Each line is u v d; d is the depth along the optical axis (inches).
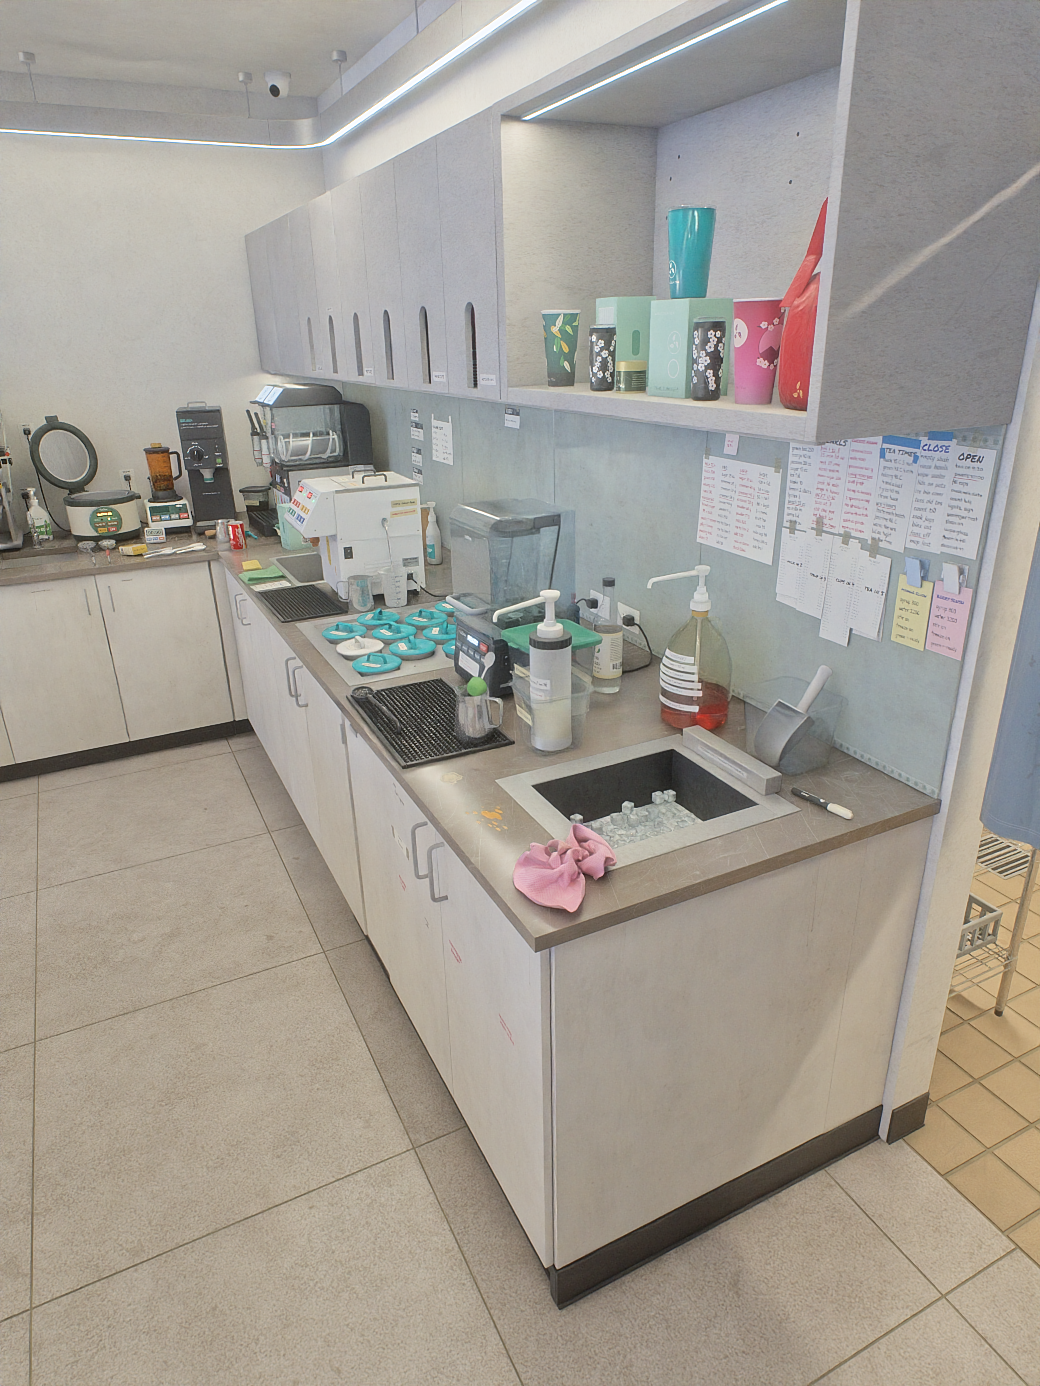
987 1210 75.34
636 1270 71.25
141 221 162.84
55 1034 97.00
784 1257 71.96
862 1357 64.88
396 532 119.80
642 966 60.06
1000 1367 64.05
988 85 47.80
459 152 83.45
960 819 69.41
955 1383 63.16
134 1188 79.19
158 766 157.13
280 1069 91.63
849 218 46.71
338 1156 81.78
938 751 67.37
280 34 132.63
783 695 81.89
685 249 62.79
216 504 170.08
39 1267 72.64
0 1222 76.43
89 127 144.19
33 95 140.60
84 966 107.42
